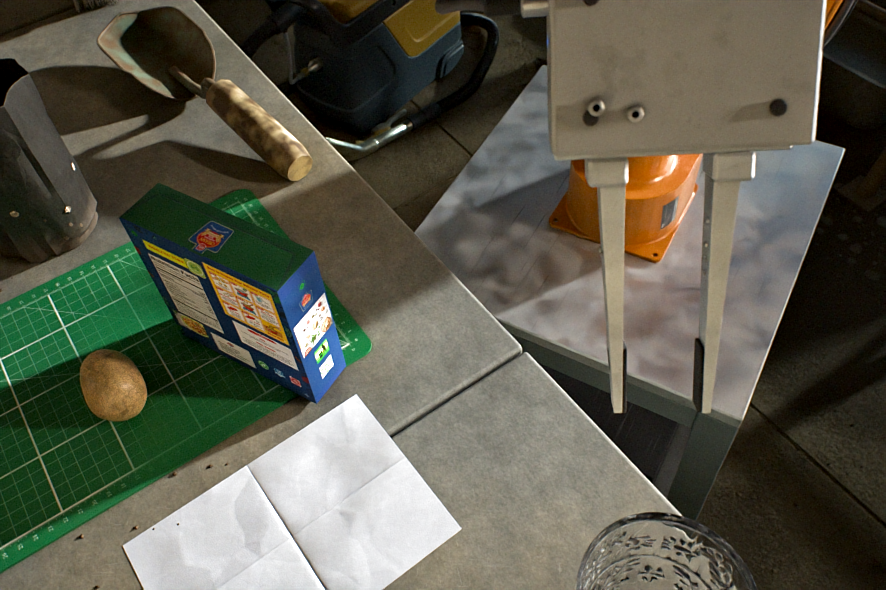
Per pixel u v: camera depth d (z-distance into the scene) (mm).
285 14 1667
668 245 851
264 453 551
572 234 875
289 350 523
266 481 537
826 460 1375
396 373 585
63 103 811
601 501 515
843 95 1852
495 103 2026
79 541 520
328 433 557
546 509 514
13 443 565
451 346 597
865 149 1842
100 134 777
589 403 1104
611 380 370
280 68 2170
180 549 512
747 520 1318
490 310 817
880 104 1795
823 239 1682
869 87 1778
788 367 1493
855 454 1378
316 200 703
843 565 1264
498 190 925
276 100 795
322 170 727
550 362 820
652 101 302
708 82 298
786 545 1289
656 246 851
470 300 623
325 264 656
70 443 562
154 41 844
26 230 643
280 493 531
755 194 896
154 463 548
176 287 549
